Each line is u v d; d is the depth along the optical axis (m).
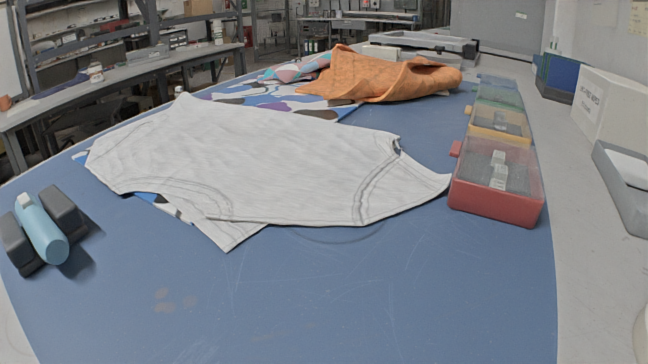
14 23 1.277
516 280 0.141
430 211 0.196
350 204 0.200
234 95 0.431
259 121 0.315
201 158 0.251
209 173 0.229
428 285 0.144
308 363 0.112
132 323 0.123
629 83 0.264
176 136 0.296
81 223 0.171
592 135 0.296
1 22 1.189
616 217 0.178
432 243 0.170
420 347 0.116
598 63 0.532
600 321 0.109
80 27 3.429
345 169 0.234
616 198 0.189
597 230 0.168
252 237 0.179
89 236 0.176
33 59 1.538
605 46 0.484
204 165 0.240
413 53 0.717
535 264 0.148
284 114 0.317
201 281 0.149
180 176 0.227
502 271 0.147
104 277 0.146
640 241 0.151
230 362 0.111
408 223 0.186
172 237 0.178
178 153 0.261
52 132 1.533
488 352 0.109
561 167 0.248
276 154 0.252
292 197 0.204
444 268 0.153
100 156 0.271
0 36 1.219
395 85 0.370
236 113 0.337
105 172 0.240
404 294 0.141
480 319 0.124
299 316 0.132
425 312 0.131
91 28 3.681
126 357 0.107
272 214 0.190
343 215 0.190
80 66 3.759
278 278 0.152
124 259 0.160
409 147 0.277
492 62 0.774
